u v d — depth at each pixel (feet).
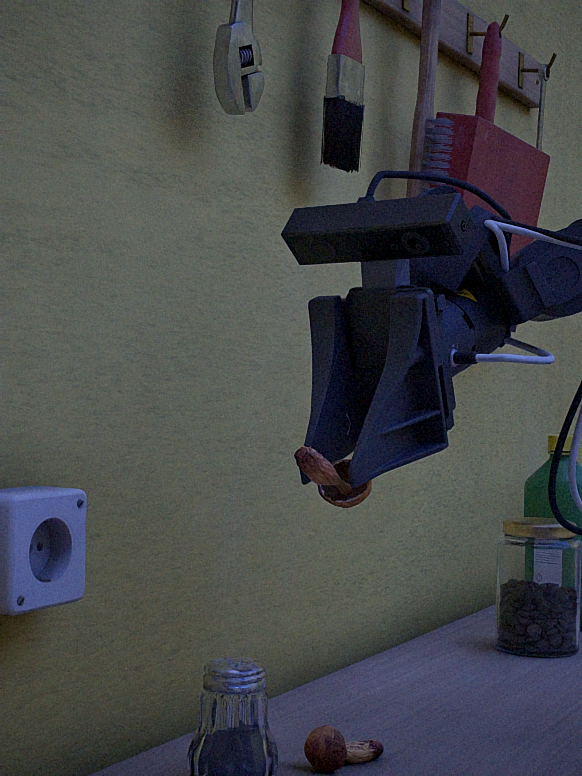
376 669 3.831
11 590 2.415
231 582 3.365
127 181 2.921
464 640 4.301
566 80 5.931
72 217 2.748
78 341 2.775
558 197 5.859
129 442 2.949
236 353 3.363
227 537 3.342
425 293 2.493
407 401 2.542
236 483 3.377
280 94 3.542
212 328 3.256
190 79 3.142
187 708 3.190
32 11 2.619
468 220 2.490
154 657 3.057
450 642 4.262
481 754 2.971
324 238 2.606
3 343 2.563
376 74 4.093
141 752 3.017
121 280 2.908
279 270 3.558
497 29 4.594
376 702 3.433
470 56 4.686
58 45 2.694
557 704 3.459
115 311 2.891
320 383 2.569
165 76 3.046
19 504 2.427
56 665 2.732
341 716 3.280
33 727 2.669
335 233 2.581
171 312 3.090
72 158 2.743
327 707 3.368
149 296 3.007
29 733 2.658
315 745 2.782
